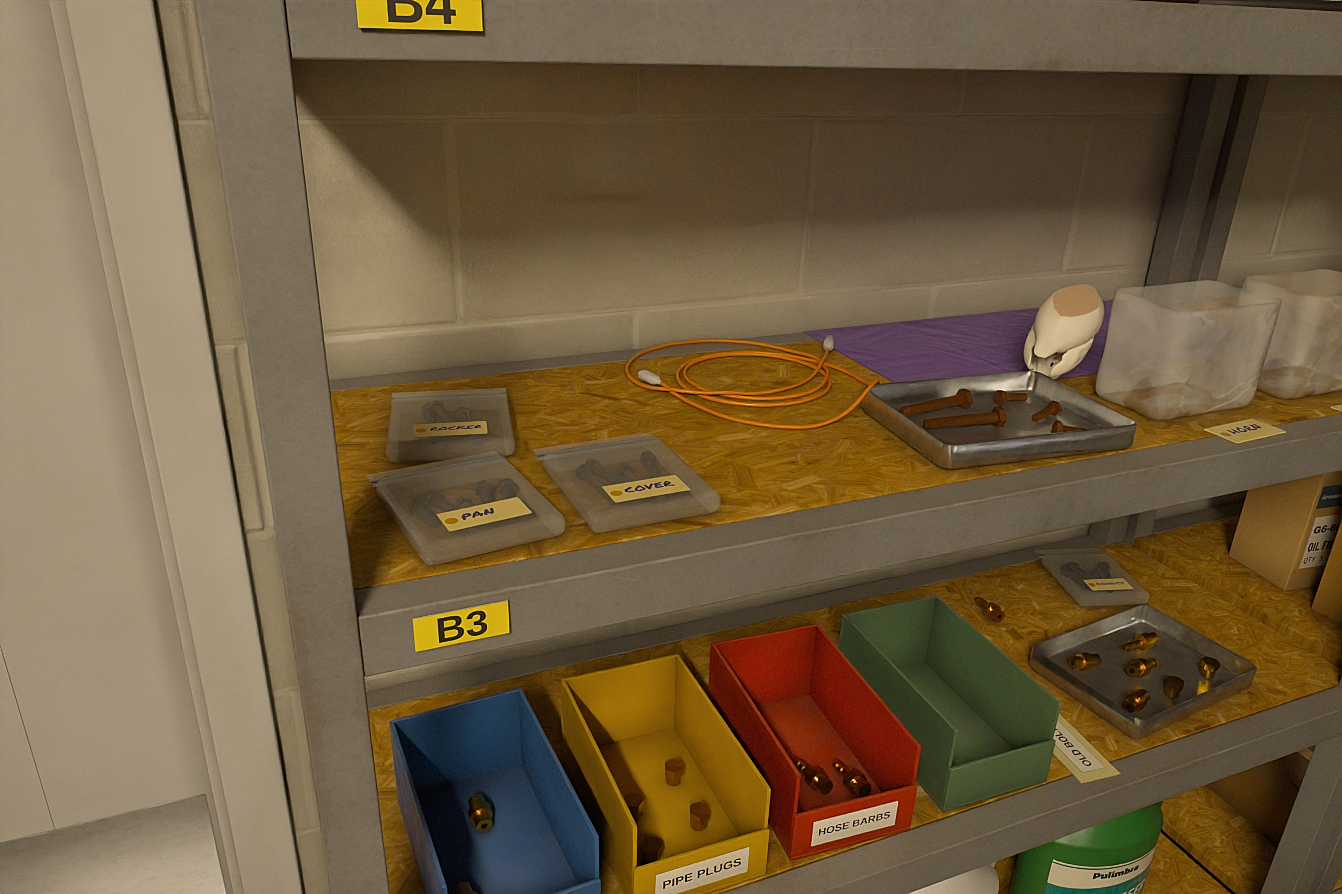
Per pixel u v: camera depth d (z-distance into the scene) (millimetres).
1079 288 1009
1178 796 1615
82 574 1163
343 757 629
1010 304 1309
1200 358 1135
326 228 931
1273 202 1436
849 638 1122
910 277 1226
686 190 1062
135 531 1168
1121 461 856
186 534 976
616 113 999
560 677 1168
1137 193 1324
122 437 1122
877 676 1074
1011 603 1352
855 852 936
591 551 681
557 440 857
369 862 670
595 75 975
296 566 566
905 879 937
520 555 673
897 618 1163
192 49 833
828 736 1081
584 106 983
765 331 1171
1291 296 1317
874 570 1401
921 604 1169
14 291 1025
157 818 1324
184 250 878
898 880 933
